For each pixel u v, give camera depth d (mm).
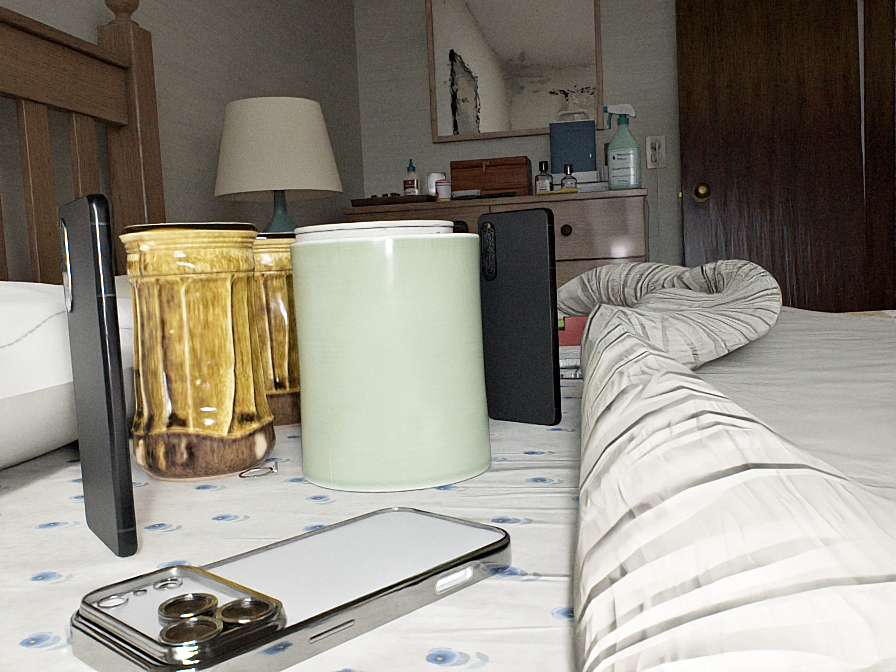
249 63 2236
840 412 516
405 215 2695
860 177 2755
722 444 275
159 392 496
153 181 1581
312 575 308
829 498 247
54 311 511
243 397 511
